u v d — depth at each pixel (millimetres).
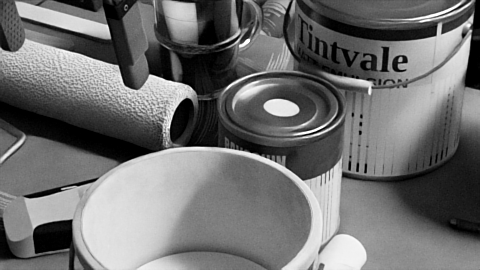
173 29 1098
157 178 848
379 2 982
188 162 849
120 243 845
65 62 1078
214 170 852
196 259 878
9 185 1026
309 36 995
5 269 931
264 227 855
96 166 1050
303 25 1000
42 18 1275
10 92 1095
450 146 1052
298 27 1014
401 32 948
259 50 1227
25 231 935
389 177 1029
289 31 2916
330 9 968
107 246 830
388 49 957
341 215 990
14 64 1090
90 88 1056
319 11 970
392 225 978
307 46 1003
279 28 2815
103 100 1048
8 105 1136
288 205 826
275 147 881
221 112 908
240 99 934
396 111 991
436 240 962
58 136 1091
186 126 1075
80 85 1060
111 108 1046
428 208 998
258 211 853
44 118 1116
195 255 882
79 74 1065
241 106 925
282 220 837
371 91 971
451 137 1046
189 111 1072
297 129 897
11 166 1050
